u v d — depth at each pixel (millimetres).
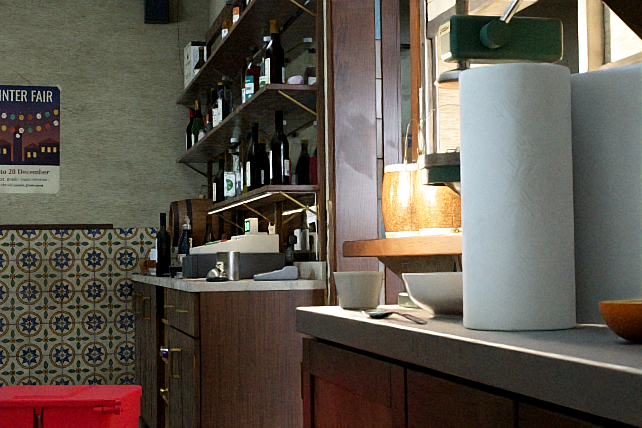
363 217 4155
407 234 2673
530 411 963
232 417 4173
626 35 2043
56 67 7225
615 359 842
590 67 2115
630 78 1210
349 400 1575
